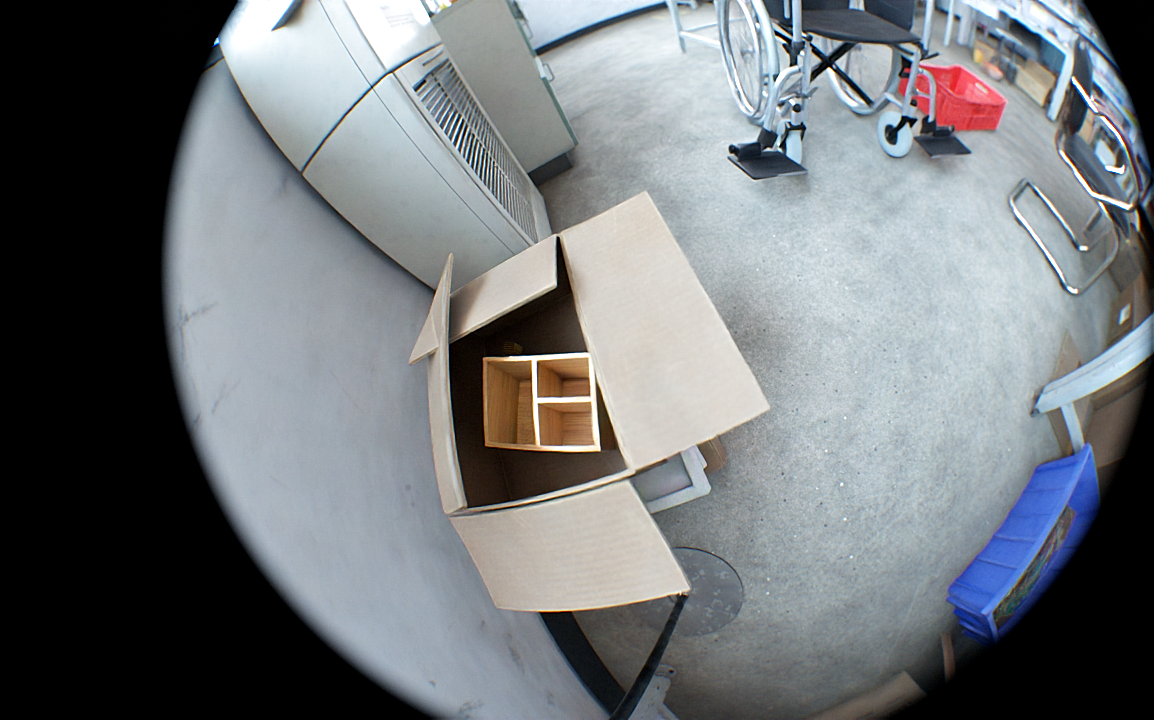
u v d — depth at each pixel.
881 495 0.410
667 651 0.296
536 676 0.150
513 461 0.349
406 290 0.579
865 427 0.506
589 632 0.344
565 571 0.181
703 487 0.296
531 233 0.802
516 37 0.737
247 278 0.136
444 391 0.224
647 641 0.321
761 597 0.354
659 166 1.102
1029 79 0.829
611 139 1.296
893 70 0.693
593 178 1.160
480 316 0.288
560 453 0.347
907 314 0.603
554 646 0.258
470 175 0.529
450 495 0.188
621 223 0.366
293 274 0.248
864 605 0.259
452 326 0.298
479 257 0.661
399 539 0.218
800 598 0.328
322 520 0.111
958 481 0.342
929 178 0.793
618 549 0.190
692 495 0.294
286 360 0.188
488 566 0.182
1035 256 0.500
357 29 0.191
